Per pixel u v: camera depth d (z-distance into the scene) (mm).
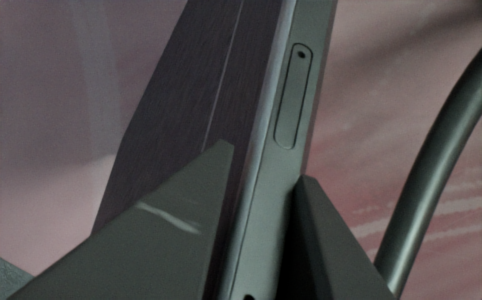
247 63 142
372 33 258
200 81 182
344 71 266
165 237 97
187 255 96
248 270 109
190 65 205
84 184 315
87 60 289
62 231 329
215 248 116
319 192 113
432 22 251
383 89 265
